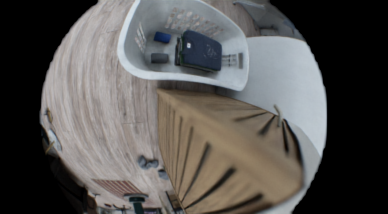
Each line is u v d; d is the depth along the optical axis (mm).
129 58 141
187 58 310
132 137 473
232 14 291
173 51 368
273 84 219
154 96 441
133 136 474
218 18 159
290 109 149
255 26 429
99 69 228
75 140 227
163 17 173
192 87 518
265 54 198
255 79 312
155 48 323
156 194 1017
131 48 150
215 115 76
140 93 400
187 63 336
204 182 83
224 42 335
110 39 176
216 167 66
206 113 79
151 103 450
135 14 68
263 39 156
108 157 427
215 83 255
